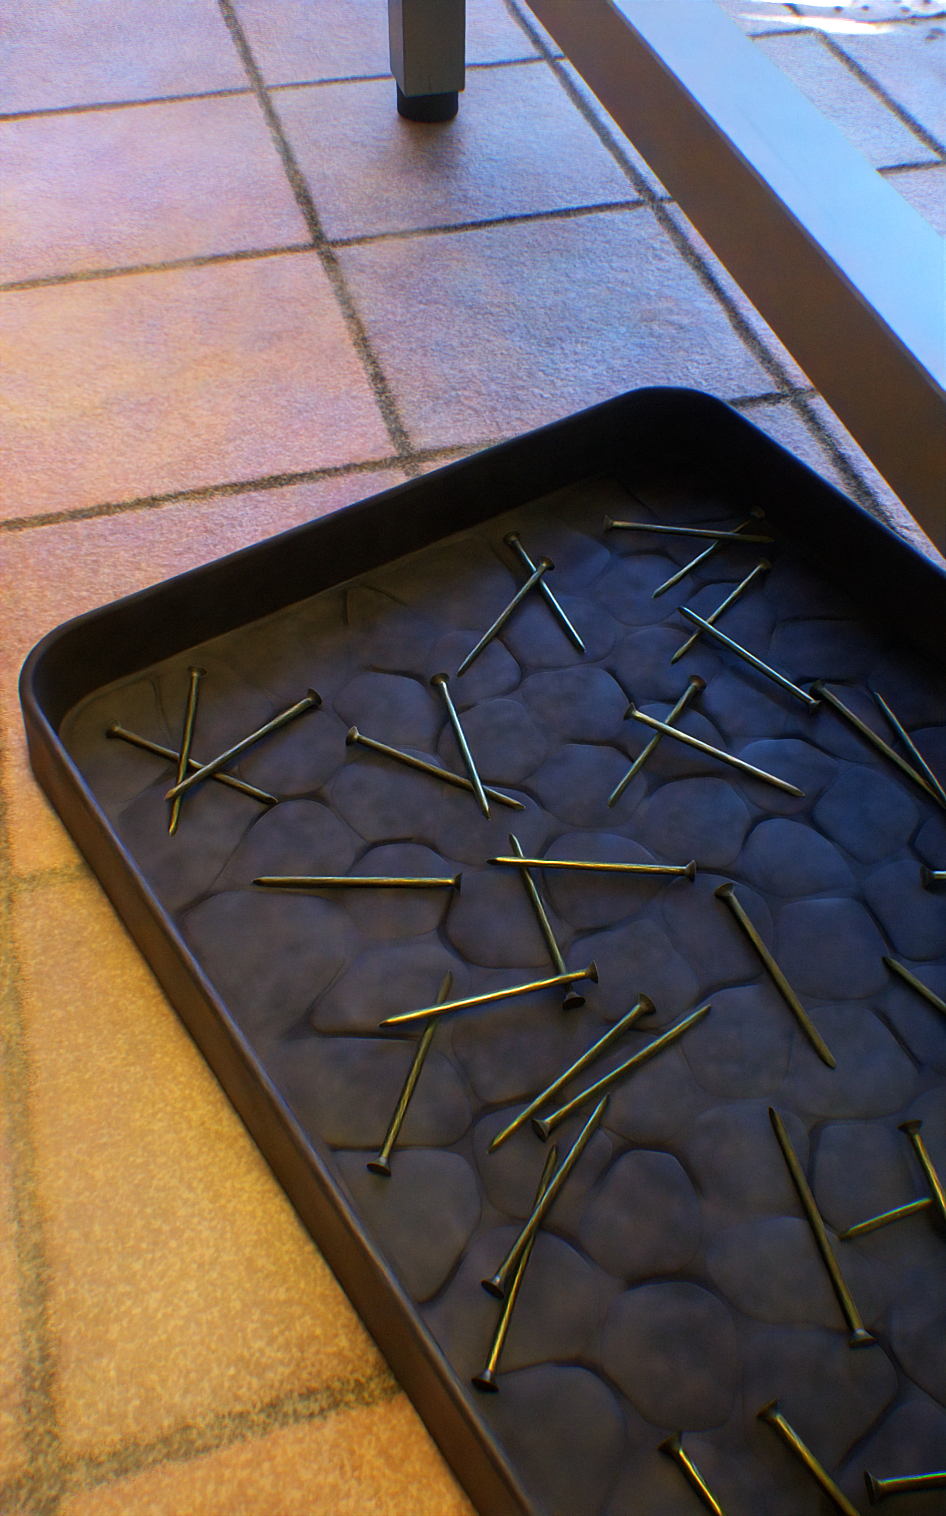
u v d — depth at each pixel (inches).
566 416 26.87
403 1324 15.77
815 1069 19.48
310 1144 17.06
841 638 25.14
